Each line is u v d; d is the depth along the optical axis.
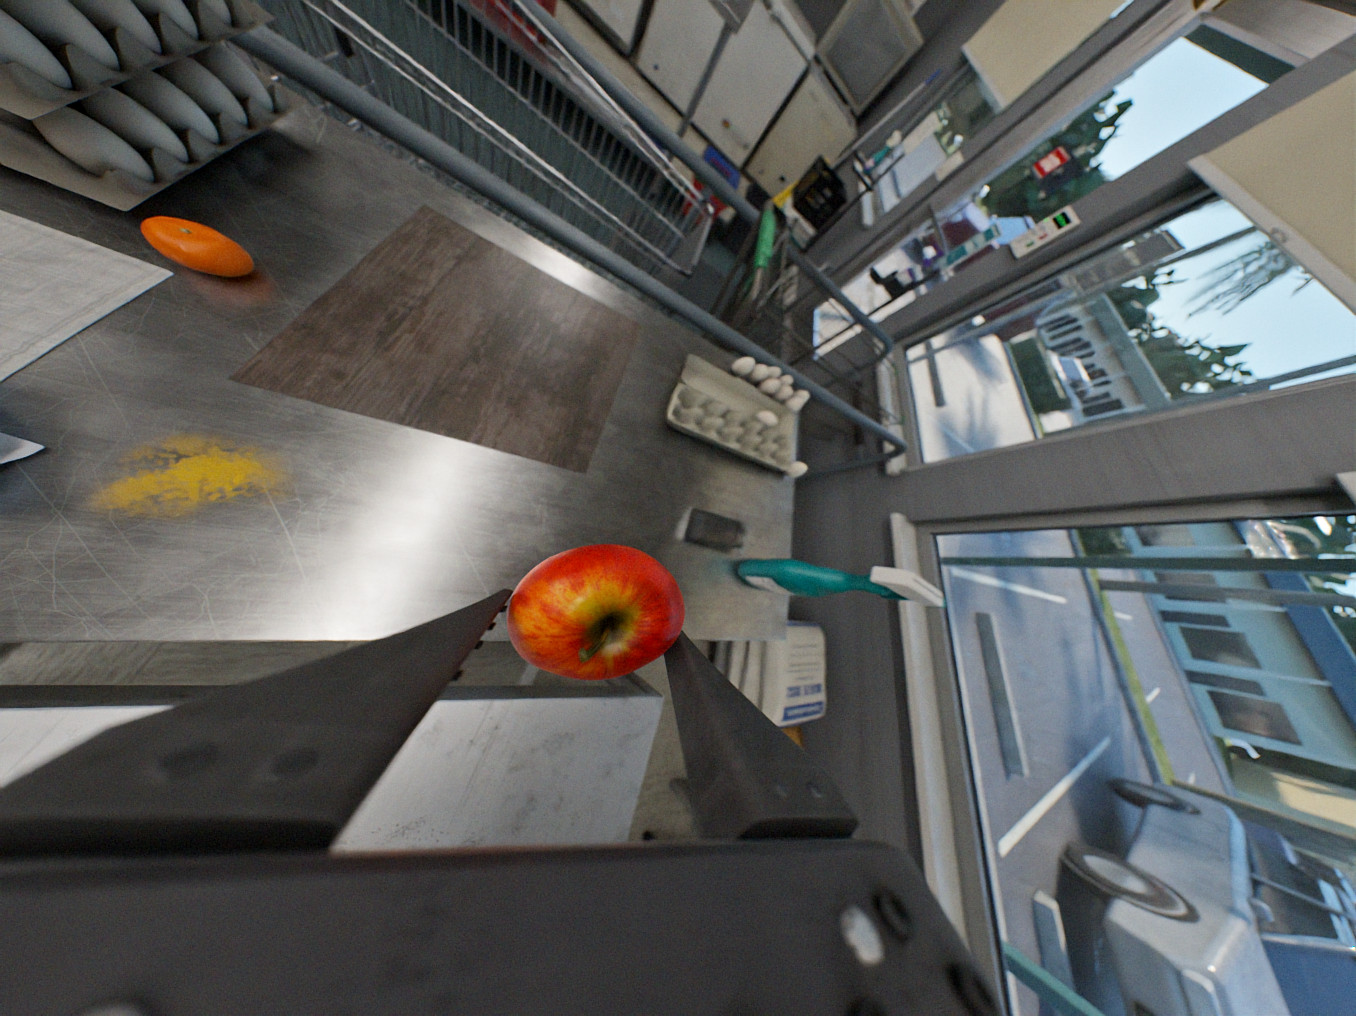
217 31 0.265
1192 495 0.716
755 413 0.682
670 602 0.114
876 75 2.554
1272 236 0.750
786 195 2.783
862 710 1.080
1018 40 1.677
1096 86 1.353
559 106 1.847
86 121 0.234
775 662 1.056
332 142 0.372
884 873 0.058
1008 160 1.580
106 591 0.220
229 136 0.301
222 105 0.293
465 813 0.300
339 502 0.295
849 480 1.487
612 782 0.373
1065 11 1.503
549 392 0.437
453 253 0.415
